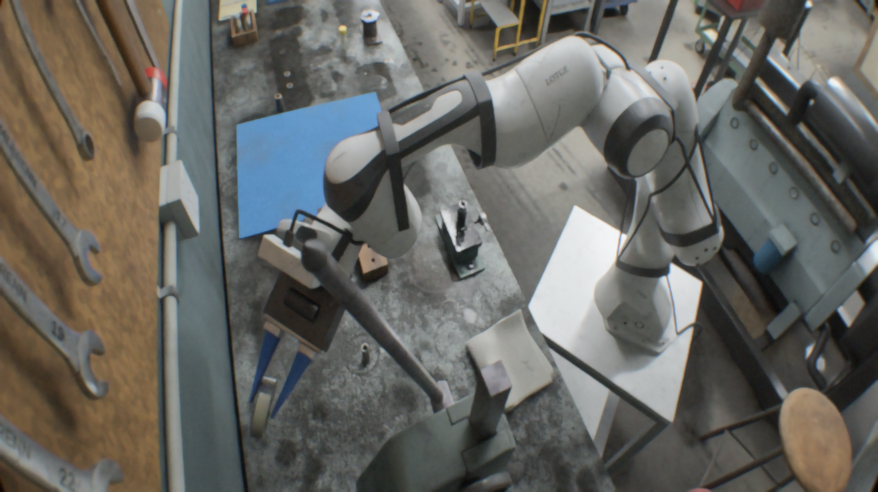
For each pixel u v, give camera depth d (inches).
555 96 21.78
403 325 36.71
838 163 55.87
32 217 10.95
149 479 14.59
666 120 22.20
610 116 23.12
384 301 37.85
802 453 42.19
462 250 38.39
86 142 13.91
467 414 19.71
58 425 10.19
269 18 61.46
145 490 14.08
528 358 35.27
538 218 90.65
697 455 66.03
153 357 17.64
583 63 21.65
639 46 128.49
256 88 52.73
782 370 73.98
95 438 11.88
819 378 60.94
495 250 41.23
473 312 37.64
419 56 119.57
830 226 58.48
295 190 43.96
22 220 10.40
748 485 63.35
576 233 48.28
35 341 10.01
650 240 35.98
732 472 50.58
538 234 88.42
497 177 96.41
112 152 17.68
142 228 19.52
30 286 10.28
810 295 63.30
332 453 31.09
